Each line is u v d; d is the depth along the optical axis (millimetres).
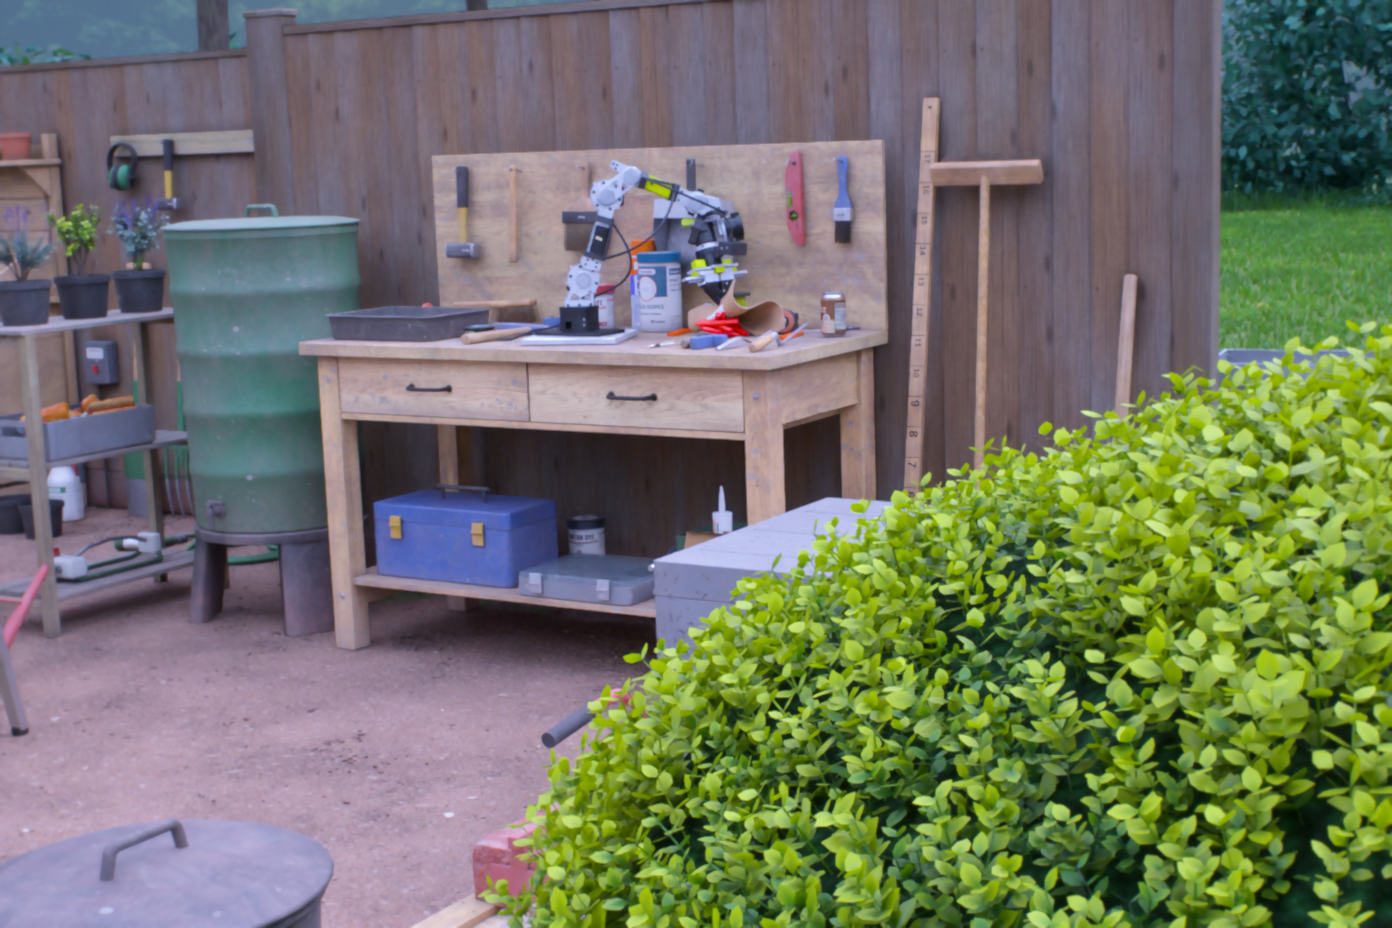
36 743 4795
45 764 4621
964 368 5234
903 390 5338
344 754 4623
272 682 5287
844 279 5277
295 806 4258
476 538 5377
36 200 7926
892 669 1676
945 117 5149
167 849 2346
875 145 5170
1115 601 1511
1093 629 1533
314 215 6314
